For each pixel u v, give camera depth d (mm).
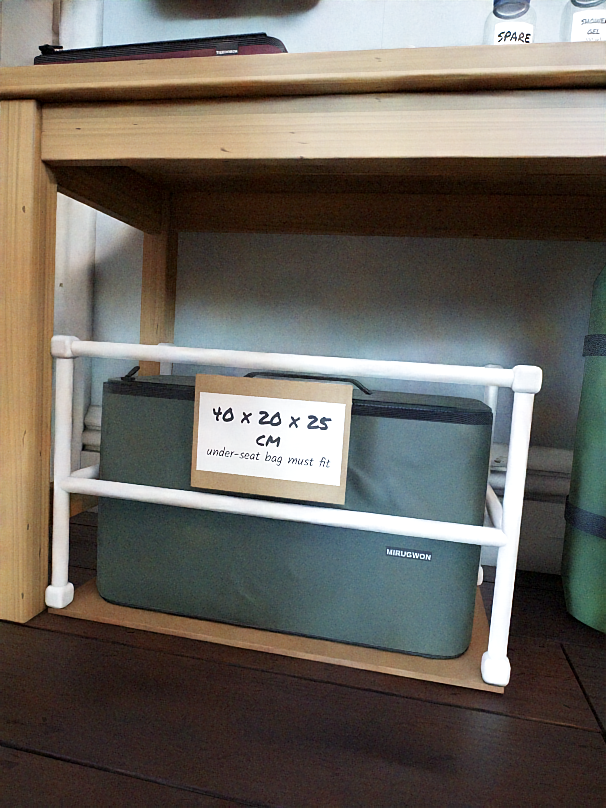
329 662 491
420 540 488
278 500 512
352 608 506
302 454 479
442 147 423
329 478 475
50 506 564
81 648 493
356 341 788
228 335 826
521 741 407
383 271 773
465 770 374
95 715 405
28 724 390
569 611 601
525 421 442
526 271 734
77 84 459
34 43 802
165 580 543
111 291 859
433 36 735
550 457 736
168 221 744
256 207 725
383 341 780
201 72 436
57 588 542
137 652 493
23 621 525
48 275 518
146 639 514
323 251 787
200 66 436
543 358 739
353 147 437
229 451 492
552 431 744
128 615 542
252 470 489
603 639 573
